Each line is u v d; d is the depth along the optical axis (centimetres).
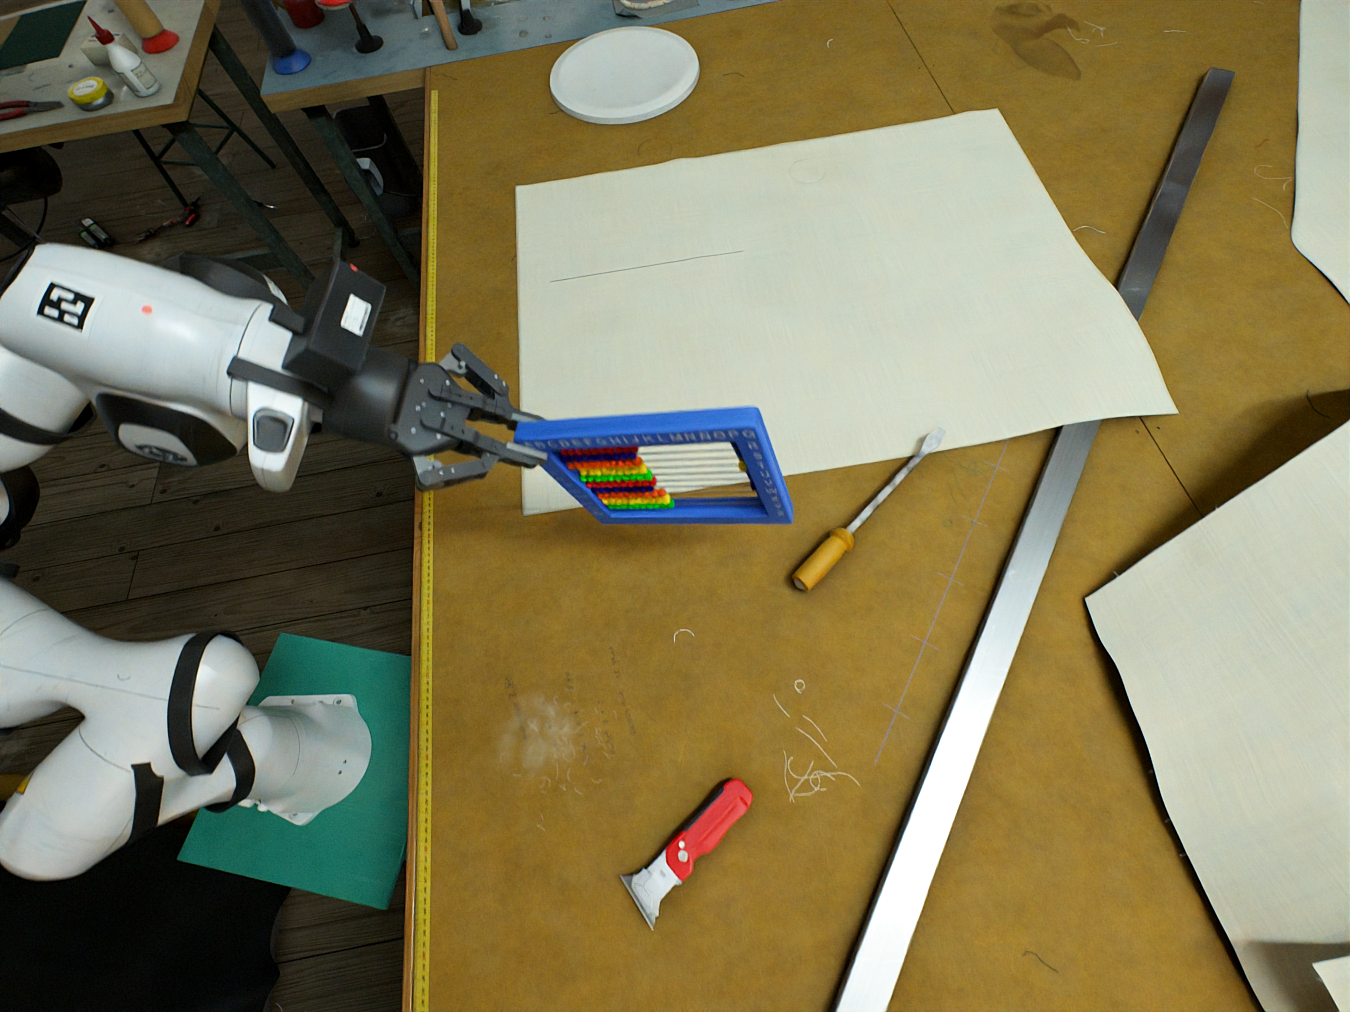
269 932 124.0
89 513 190.8
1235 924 59.6
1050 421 85.0
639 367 96.6
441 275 109.3
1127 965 60.4
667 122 123.1
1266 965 57.8
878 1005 59.0
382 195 230.2
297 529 182.4
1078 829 65.5
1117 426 85.7
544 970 63.7
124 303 37.6
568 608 80.5
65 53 153.1
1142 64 118.7
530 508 87.2
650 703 74.4
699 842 65.8
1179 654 68.3
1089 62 120.3
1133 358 88.2
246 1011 114.4
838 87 123.6
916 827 65.1
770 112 121.9
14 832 55.7
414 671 78.5
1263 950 58.1
